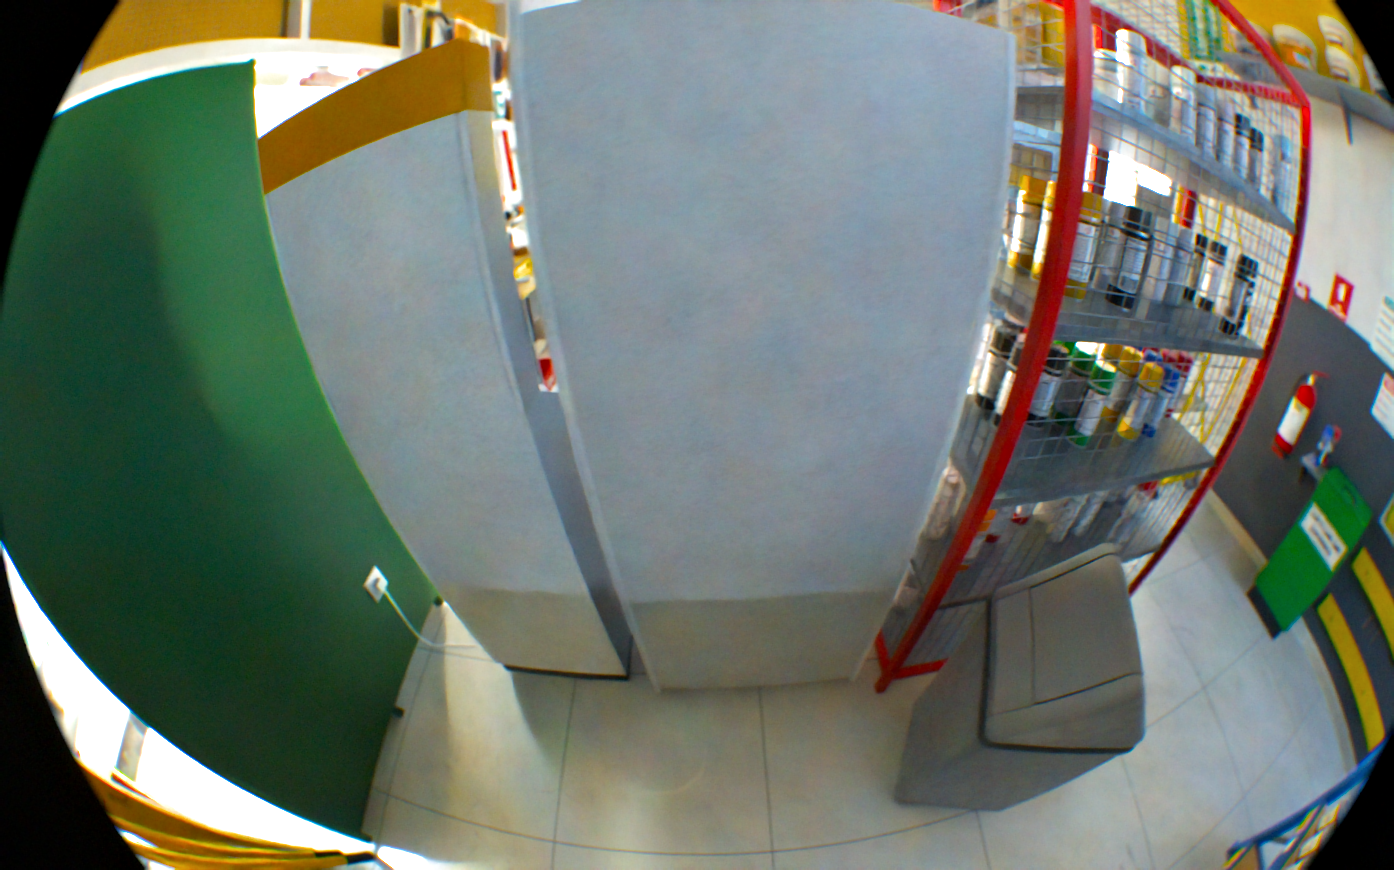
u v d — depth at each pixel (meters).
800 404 0.671
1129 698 0.400
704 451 0.714
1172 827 0.474
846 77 0.419
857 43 0.394
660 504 0.776
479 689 1.203
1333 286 0.606
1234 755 0.532
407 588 1.253
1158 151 0.449
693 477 0.743
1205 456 0.791
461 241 0.535
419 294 0.571
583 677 1.280
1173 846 0.408
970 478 0.816
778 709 1.203
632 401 0.658
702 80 0.422
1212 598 1.162
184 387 0.452
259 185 0.588
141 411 0.327
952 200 0.502
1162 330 0.581
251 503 0.645
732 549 0.850
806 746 1.093
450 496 0.800
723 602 0.954
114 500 0.235
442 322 0.600
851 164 0.481
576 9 0.358
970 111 0.432
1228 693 0.764
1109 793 0.711
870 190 0.499
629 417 0.673
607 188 0.489
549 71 0.400
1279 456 1.033
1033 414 0.923
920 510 0.815
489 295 0.583
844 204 0.509
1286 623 0.739
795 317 0.594
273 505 0.720
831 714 1.176
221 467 0.560
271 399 0.736
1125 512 0.937
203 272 0.473
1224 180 0.382
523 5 0.351
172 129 0.248
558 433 0.856
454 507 0.817
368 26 0.930
